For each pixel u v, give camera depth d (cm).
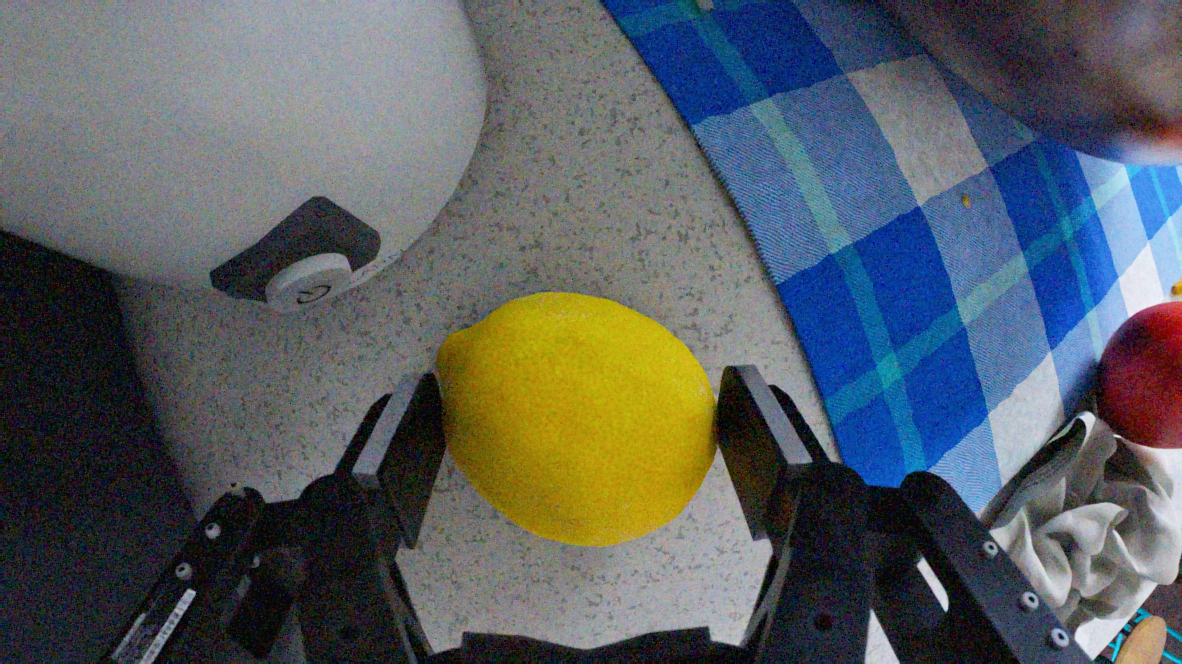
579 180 14.3
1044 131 9.9
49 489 7.3
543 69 14.4
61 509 7.4
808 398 14.3
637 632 13.9
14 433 6.9
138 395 12.4
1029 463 14.3
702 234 14.3
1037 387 14.1
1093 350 14.2
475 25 14.5
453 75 9.8
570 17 14.5
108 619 7.2
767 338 14.3
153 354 13.9
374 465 7.4
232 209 6.3
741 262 14.3
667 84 14.2
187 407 13.9
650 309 14.3
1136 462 11.7
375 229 10.6
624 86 14.5
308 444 14.0
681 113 14.2
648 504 8.7
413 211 11.5
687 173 14.4
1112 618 10.8
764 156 14.0
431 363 14.1
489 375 8.9
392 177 9.6
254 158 5.8
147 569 9.3
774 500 7.6
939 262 14.1
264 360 14.0
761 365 14.3
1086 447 13.1
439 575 13.9
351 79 6.4
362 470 7.3
